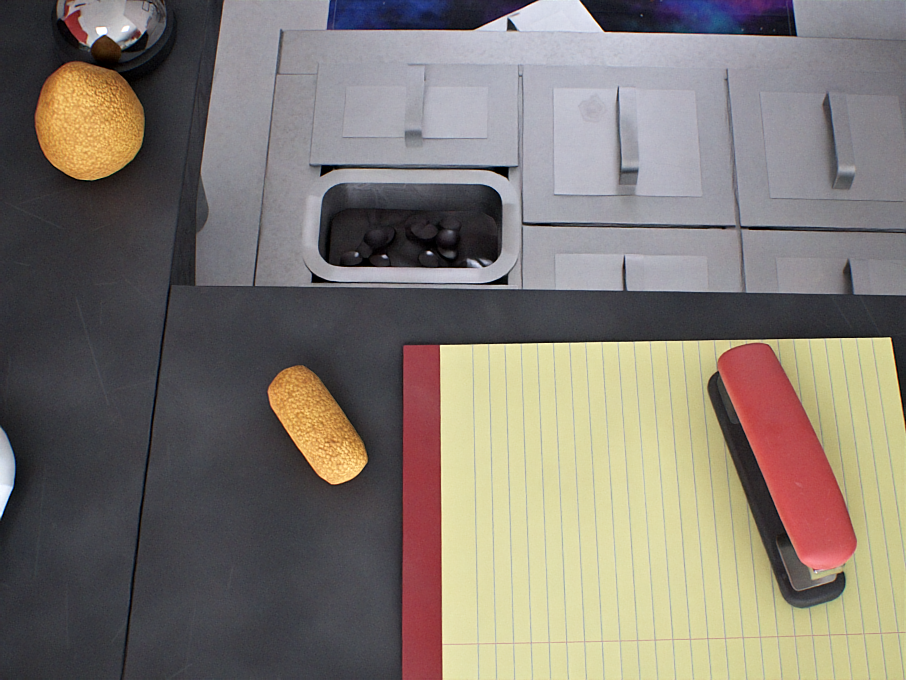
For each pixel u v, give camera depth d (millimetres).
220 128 1570
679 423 846
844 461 834
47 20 999
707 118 1202
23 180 938
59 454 850
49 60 983
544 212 1162
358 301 894
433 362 865
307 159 1195
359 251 1182
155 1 958
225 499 836
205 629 802
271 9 1645
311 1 1649
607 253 1144
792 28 1624
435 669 782
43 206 929
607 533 816
